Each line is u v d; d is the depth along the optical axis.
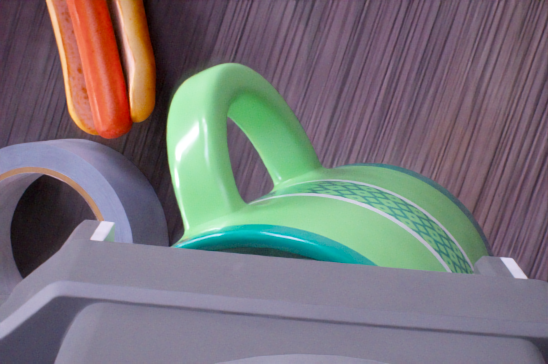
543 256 0.606
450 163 0.617
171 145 0.314
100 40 0.633
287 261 0.239
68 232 0.684
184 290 0.221
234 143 0.651
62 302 0.219
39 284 0.226
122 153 0.671
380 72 0.624
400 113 0.623
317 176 0.360
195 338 0.208
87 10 0.633
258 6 0.641
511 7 0.602
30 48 0.683
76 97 0.640
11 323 0.221
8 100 0.690
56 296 0.219
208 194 0.306
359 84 0.628
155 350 0.202
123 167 0.654
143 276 0.225
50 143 0.640
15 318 0.221
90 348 0.200
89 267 0.227
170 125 0.317
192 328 0.212
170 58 0.658
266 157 0.366
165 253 0.237
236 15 0.645
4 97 0.691
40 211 0.689
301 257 0.400
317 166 0.368
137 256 0.234
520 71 0.603
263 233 0.287
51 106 0.682
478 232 0.374
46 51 0.680
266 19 0.641
